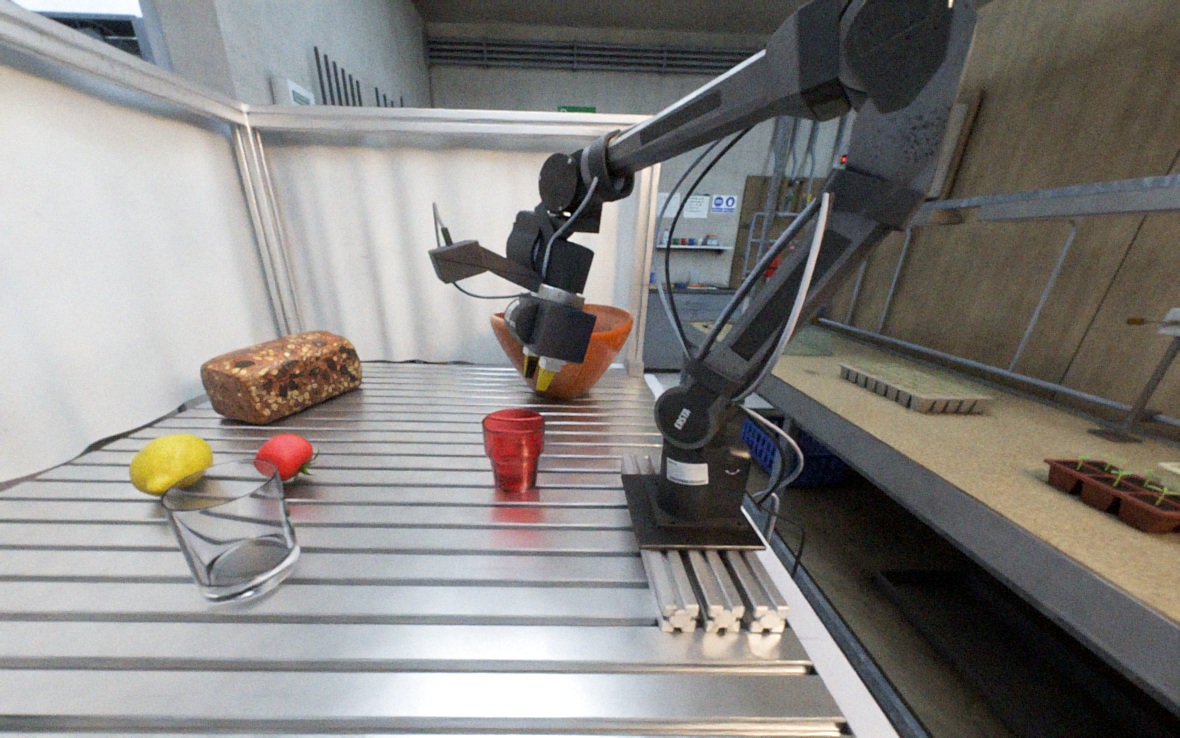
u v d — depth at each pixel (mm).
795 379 1393
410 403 788
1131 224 1065
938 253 1606
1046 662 1014
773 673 314
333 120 810
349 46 2175
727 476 395
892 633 1084
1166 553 613
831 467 1715
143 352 672
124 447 599
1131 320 960
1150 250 1030
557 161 397
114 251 627
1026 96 1309
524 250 462
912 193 235
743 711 277
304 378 730
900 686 953
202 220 778
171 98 659
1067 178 1200
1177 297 984
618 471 570
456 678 293
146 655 304
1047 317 1245
